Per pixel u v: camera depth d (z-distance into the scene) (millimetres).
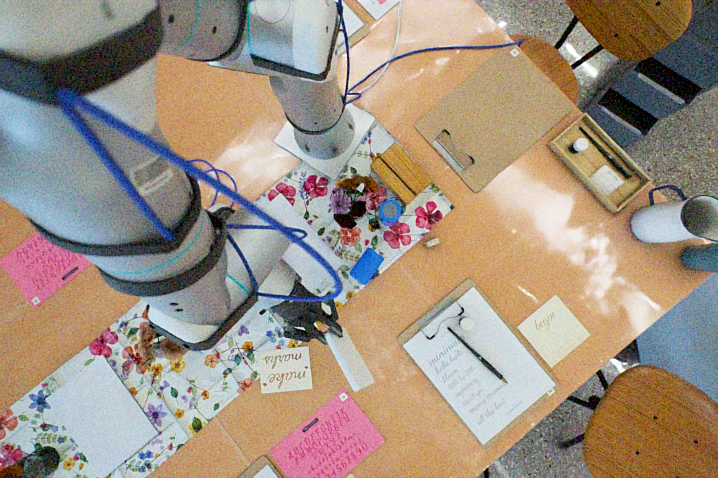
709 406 1041
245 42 469
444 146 867
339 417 832
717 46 1204
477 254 852
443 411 826
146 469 839
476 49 894
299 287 656
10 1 132
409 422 827
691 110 1619
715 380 1163
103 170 207
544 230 851
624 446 1042
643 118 1612
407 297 850
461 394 822
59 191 203
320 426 832
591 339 826
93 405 851
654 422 1044
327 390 840
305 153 863
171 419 847
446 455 817
